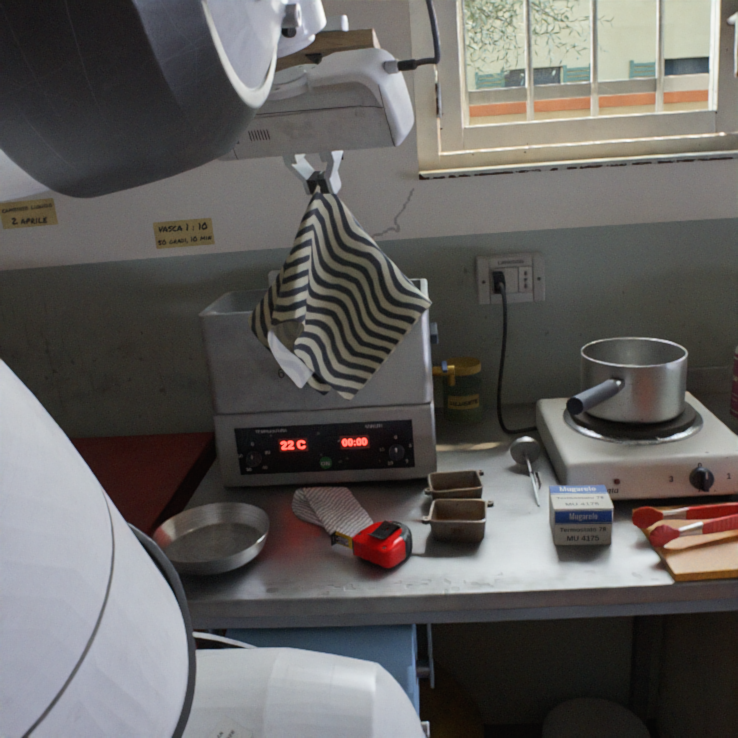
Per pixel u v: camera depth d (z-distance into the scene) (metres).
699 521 0.870
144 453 1.251
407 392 1.012
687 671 1.324
